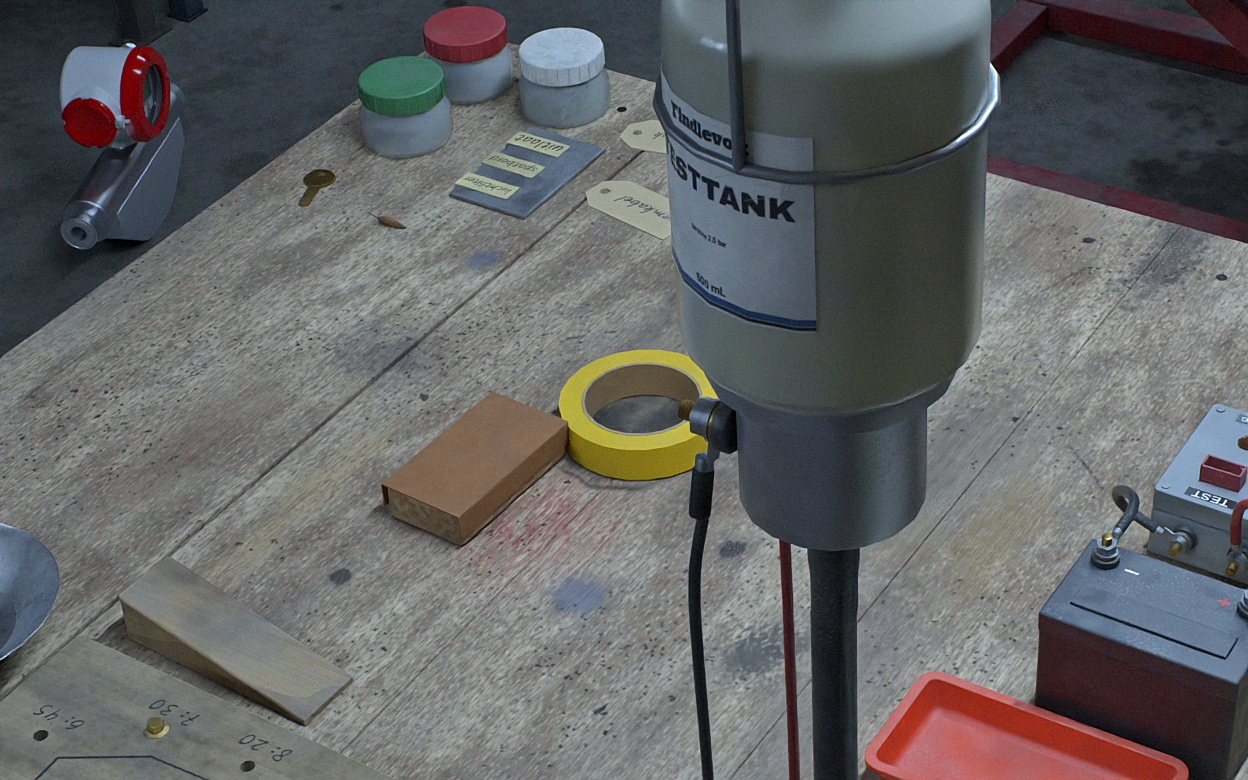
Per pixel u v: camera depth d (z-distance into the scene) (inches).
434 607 56.32
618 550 57.60
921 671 53.71
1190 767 50.22
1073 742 50.99
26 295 128.54
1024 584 55.85
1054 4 144.85
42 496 60.49
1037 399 61.48
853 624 27.03
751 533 57.84
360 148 73.42
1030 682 53.24
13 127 143.17
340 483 60.26
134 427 62.60
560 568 57.19
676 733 52.56
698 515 26.25
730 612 55.62
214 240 69.66
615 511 58.79
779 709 52.99
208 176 137.42
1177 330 63.55
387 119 74.74
